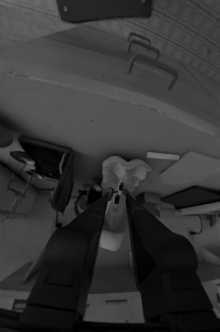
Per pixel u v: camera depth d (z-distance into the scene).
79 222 0.064
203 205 0.441
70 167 0.222
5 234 0.492
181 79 0.321
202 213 0.460
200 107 0.232
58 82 0.110
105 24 0.498
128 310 0.475
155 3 0.419
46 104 0.133
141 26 0.495
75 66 0.165
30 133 0.185
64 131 0.179
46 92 0.118
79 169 0.309
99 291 0.329
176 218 0.772
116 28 0.510
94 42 0.281
